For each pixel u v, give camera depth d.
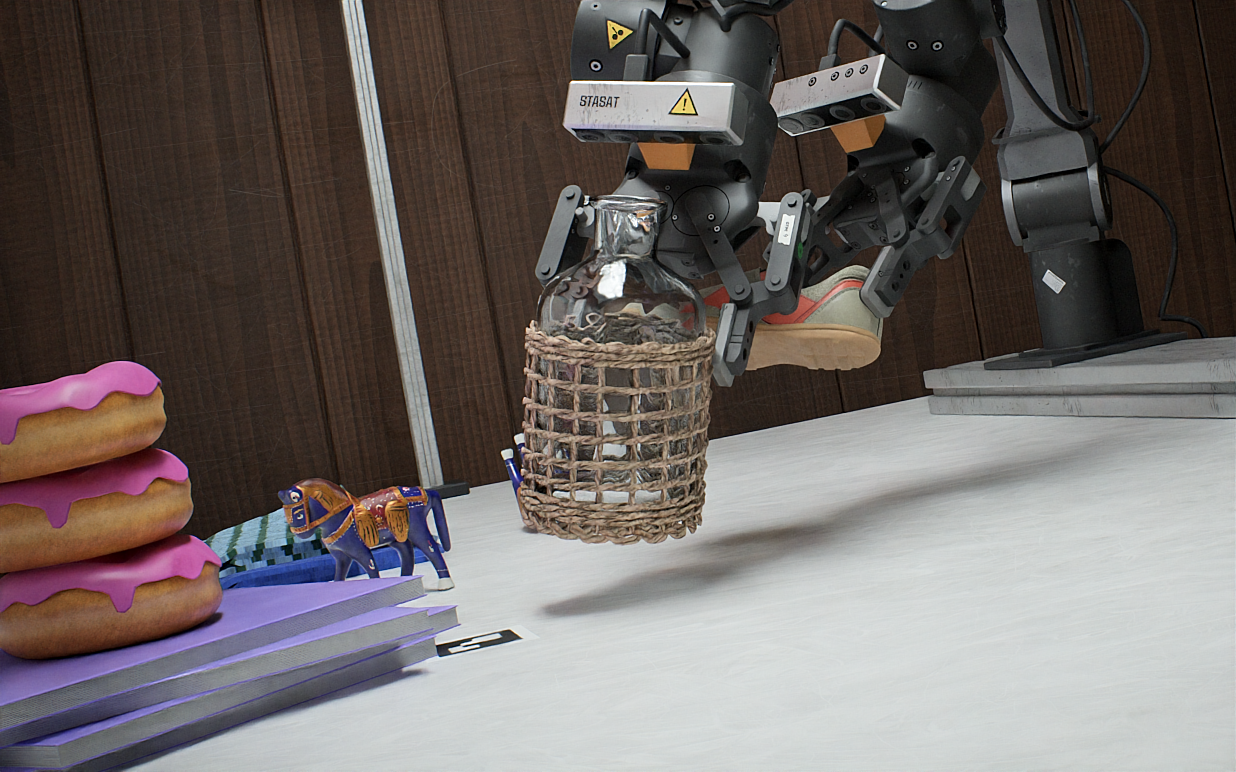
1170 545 0.784
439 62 1.962
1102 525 0.872
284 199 1.894
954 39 1.117
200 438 1.847
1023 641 0.644
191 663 0.719
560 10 2.014
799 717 0.588
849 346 1.027
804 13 2.117
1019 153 1.509
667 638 0.774
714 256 0.940
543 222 1.991
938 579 0.804
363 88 1.721
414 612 0.782
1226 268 2.297
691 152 0.953
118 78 1.841
